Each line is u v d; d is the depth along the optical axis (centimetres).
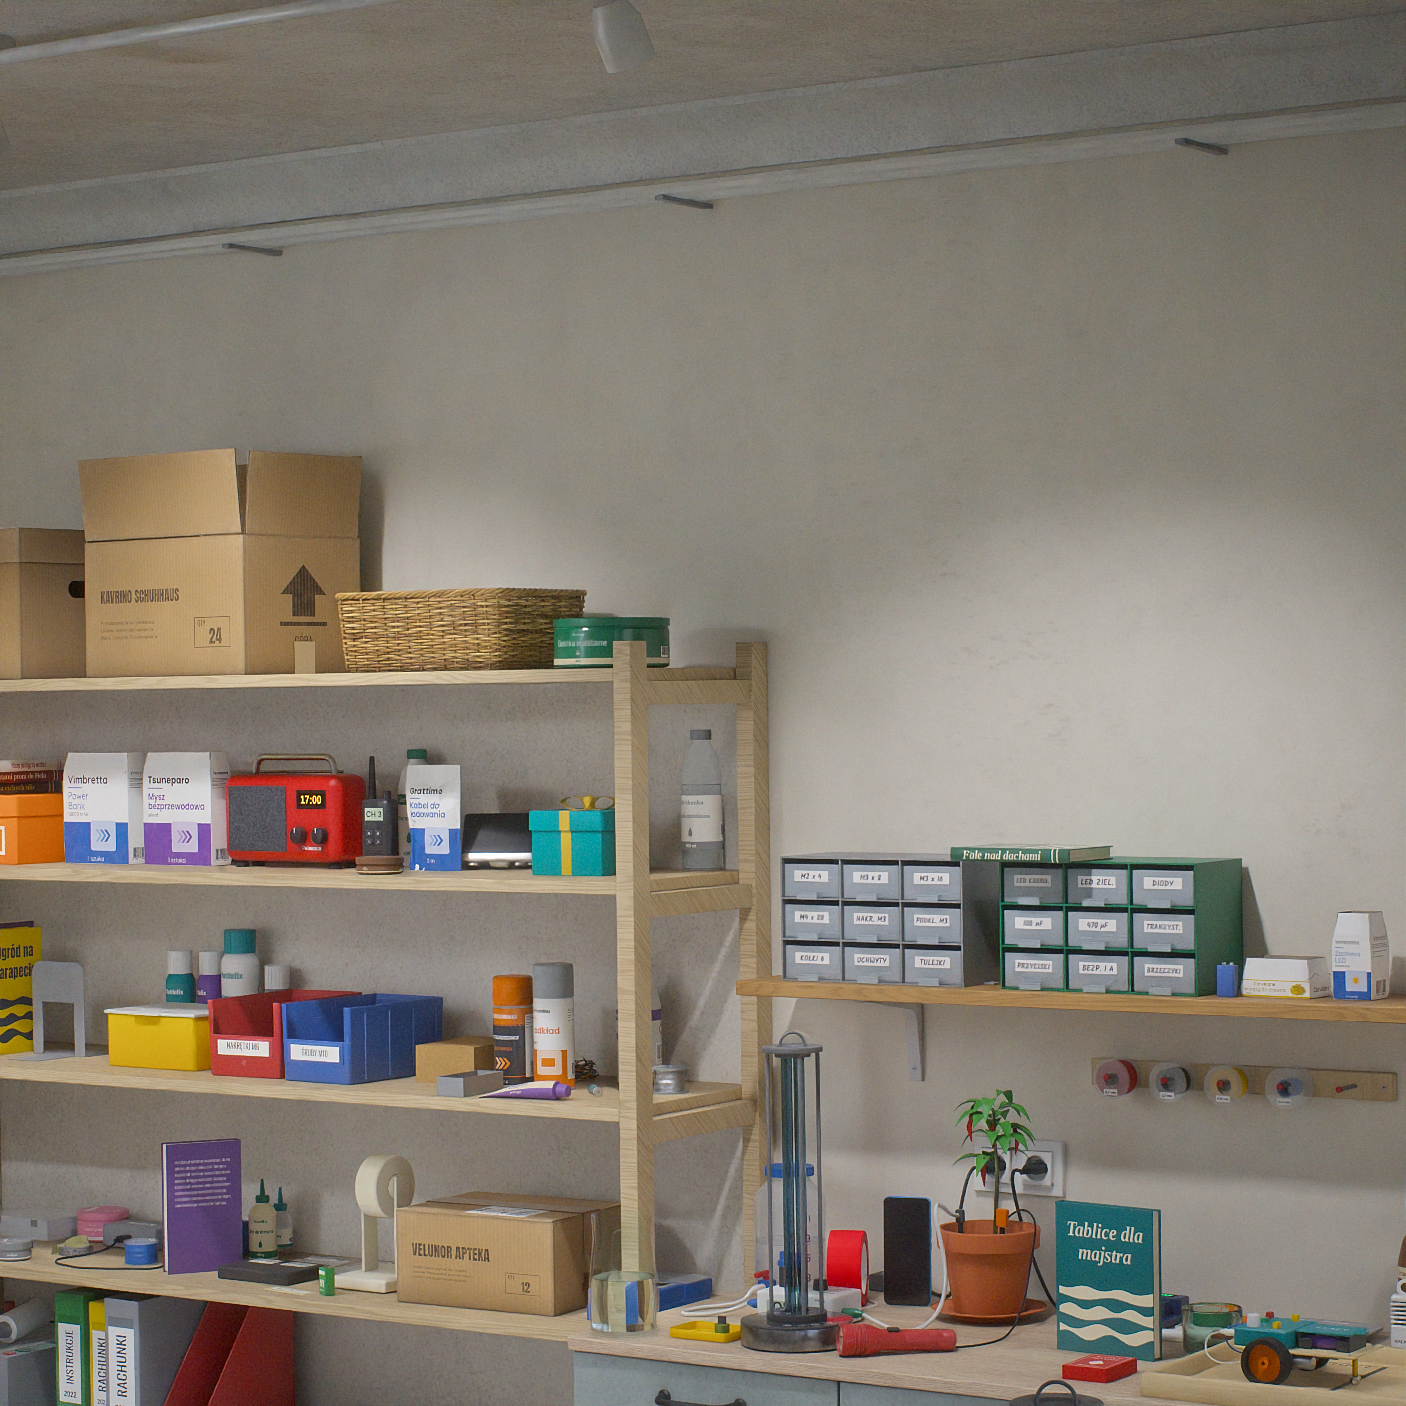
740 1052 558.3
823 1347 489.1
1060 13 483.3
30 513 645.1
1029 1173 525.0
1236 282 509.0
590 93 543.0
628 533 569.9
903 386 540.6
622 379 570.2
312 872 567.3
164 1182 589.3
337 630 586.7
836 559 547.8
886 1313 519.1
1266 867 507.5
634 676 524.4
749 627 557.0
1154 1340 479.0
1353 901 500.0
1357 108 484.4
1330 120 486.7
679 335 563.8
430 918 593.0
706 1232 562.4
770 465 554.4
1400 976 496.1
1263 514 507.1
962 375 534.8
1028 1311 510.8
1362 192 497.9
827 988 526.1
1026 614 529.1
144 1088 579.8
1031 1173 524.9
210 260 619.7
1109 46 508.7
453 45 501.1
